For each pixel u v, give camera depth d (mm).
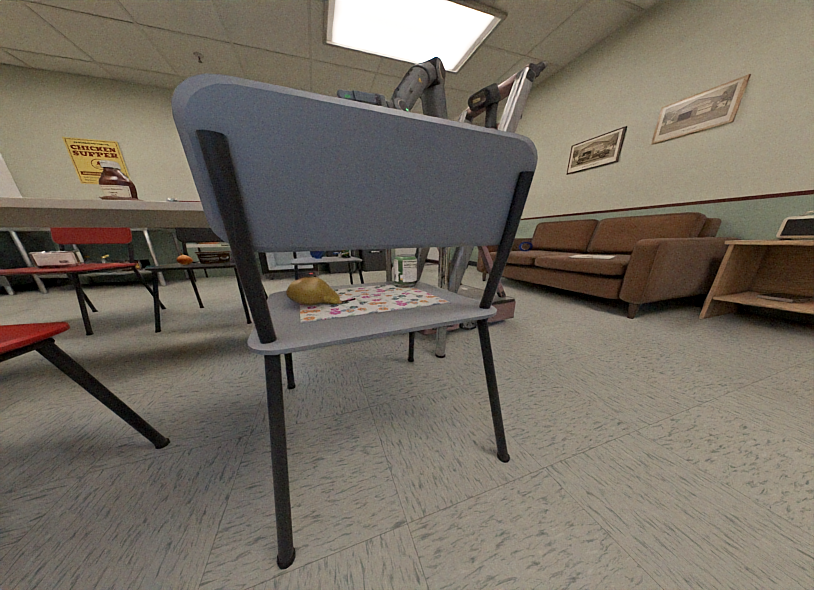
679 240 1225
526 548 371
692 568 347
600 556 361
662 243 1185
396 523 406
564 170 2377
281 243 272
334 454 537
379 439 575
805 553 361
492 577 340
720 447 542
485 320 474
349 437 582
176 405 704
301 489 463
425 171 295
